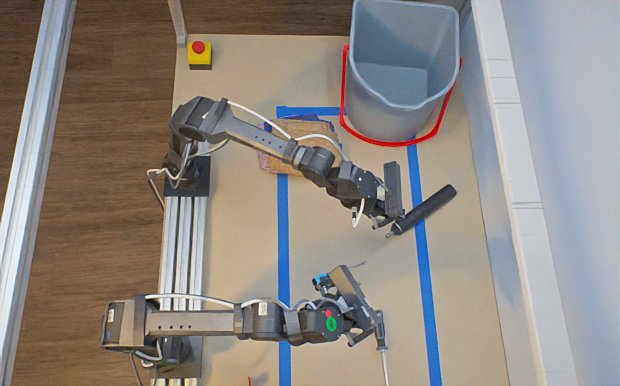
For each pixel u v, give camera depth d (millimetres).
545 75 1220
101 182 2368
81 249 2250
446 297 1489
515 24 1370
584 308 1069
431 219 1575
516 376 1370
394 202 1149
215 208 1556
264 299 915
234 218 1547
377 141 1653
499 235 1471
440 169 1638
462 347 1439
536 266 612
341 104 1585
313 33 2730
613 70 976
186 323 931
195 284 1444
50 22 733
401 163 1639
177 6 1624
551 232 1195
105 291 2189
